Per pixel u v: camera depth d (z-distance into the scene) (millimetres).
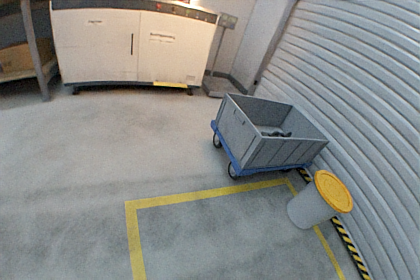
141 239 638
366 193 751
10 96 942
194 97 1562
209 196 864
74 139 859
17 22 719
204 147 1106
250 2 1334
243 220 824
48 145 778
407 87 466
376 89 623
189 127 1209
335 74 819
